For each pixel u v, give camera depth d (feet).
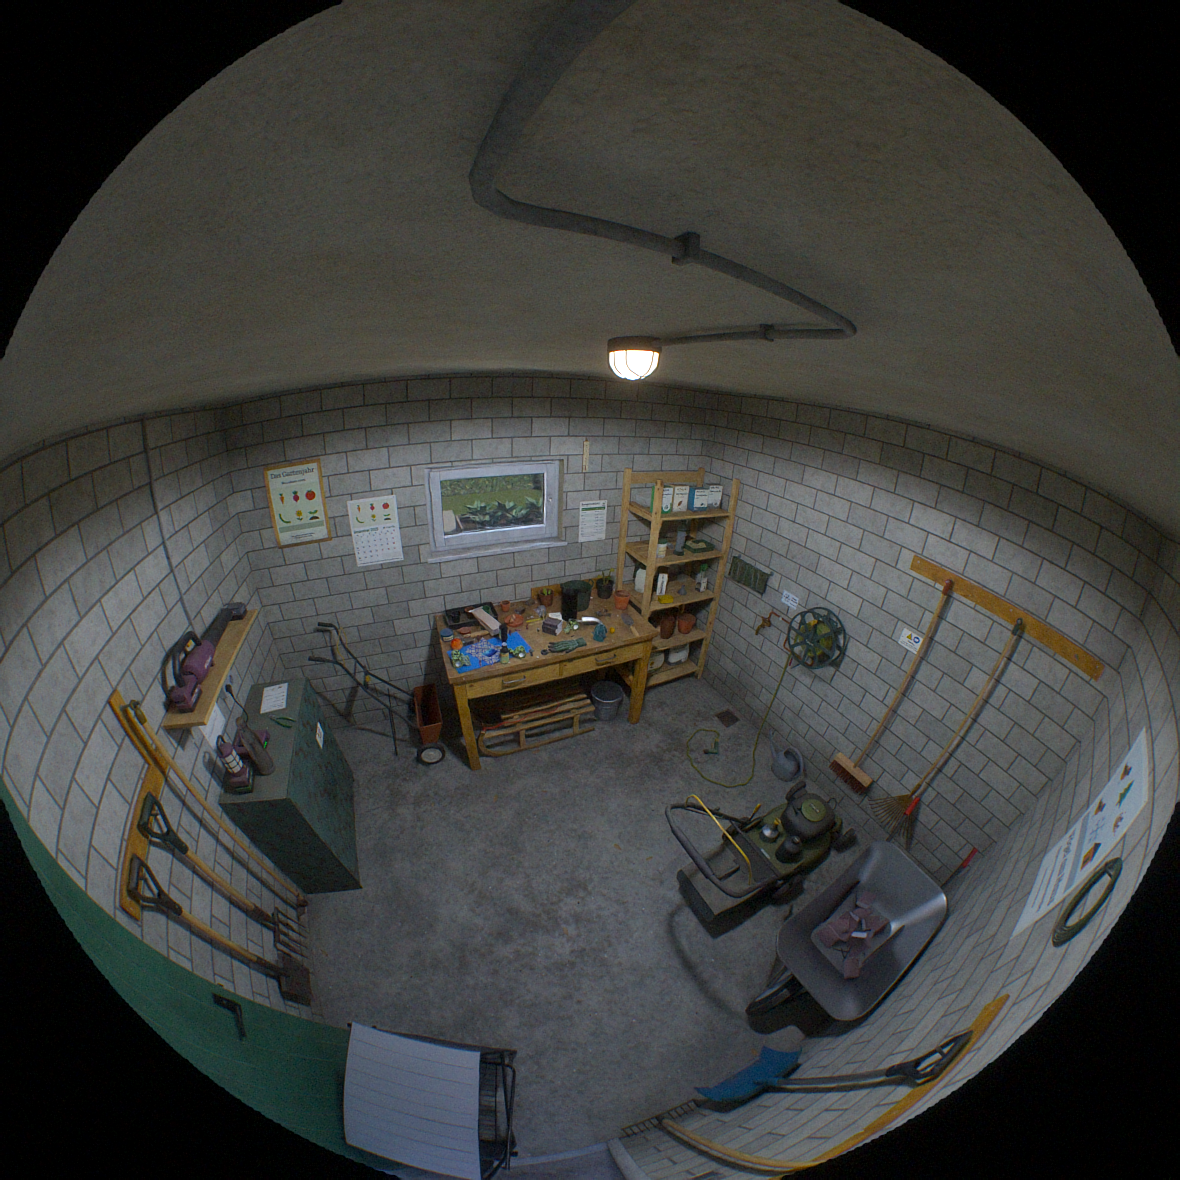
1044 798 2.624
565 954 4.517
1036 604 3.329
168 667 3.013
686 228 0.770
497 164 0.415
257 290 0.841
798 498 7.470
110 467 1.986
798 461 7.283
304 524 6.417
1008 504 3.622
